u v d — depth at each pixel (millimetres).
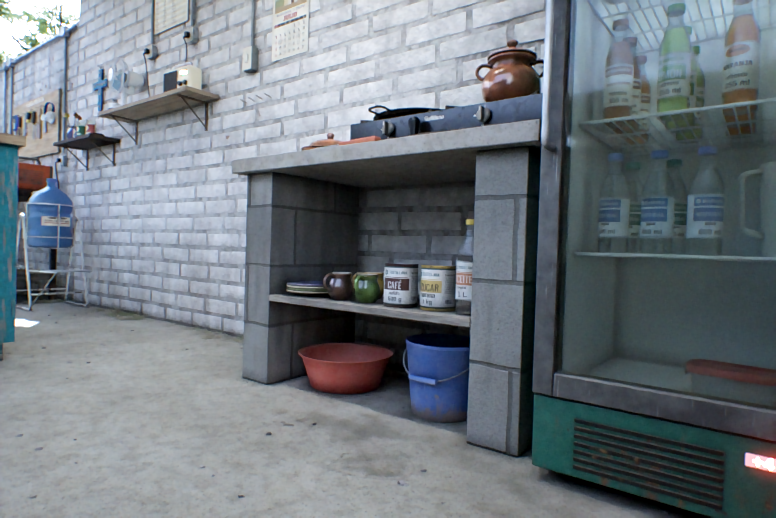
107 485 1014
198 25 2949
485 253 1265
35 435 1259
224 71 2787
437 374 1433
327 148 1543
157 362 2058
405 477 1091
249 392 1681
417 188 2009
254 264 1816
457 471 1129
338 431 1351
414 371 1482
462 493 1027
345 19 2243
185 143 3019
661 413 942
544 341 1076
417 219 2004
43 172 3963
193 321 2958
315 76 2356
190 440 1258
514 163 1220
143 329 2815
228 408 1511
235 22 2729
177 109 3051
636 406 967
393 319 2077
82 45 3895
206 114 2879
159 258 3197
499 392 1240
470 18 1871
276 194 1778
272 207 1766
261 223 1793
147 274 3290
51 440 1231
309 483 1050
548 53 1026
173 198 3096
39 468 1080
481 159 1273
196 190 2952
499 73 1448
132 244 3411
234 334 2725
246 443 1250
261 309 1791
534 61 1486
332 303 1582
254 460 1153
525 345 1225
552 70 1069
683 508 929
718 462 892
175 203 3085
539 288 1084
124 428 1325
